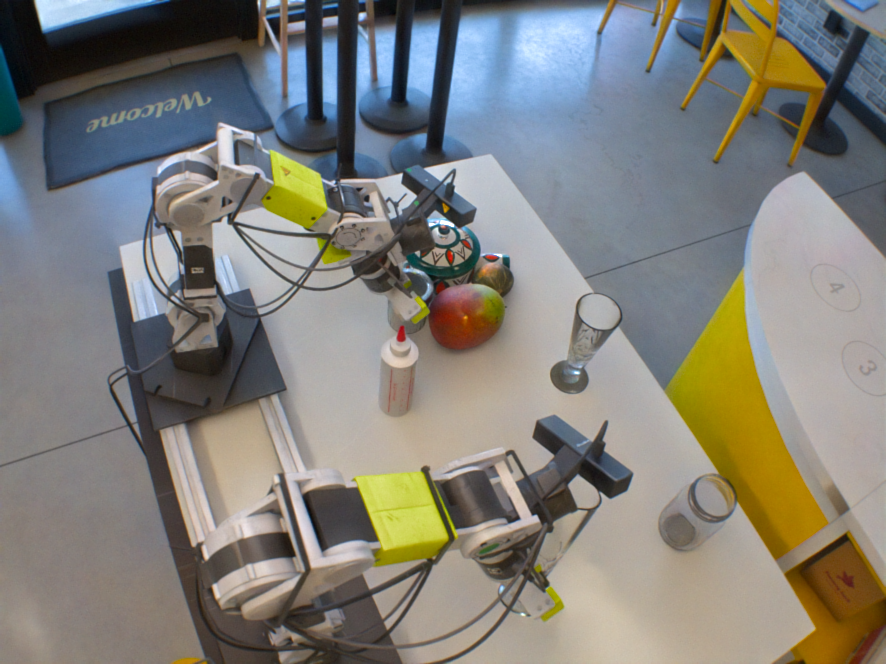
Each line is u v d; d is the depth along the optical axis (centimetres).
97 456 172.9
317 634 52.4
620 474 68.7
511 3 347.5
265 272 118.0
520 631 85.6
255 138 77.4
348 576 50.2
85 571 153.4
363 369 108.2
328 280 118.3
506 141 270.7
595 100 296.9
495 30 326.4
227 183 73.1
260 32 291.5
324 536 48.8
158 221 76.3
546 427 75.2
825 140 301.3
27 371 185.6
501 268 114.3
